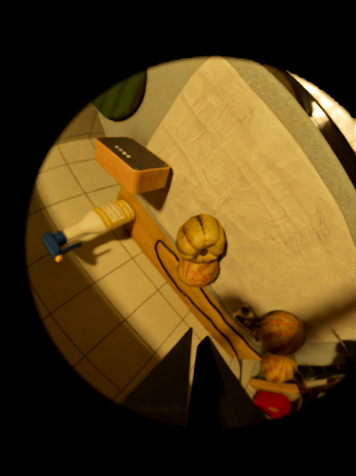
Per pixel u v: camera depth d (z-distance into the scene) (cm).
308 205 24.1
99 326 44.0
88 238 51.2
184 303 63.8
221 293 44.9
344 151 67.5
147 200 42.2
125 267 55.8
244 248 34.0
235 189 28.9
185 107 25.9
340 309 29.0
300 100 46.8
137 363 46.2
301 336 30.0
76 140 59.1
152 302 57.1
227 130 24.7
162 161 32.3
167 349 53.7
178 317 61.0
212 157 28.2
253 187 27.1
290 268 30.7
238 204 30.0
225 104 22.8
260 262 33.6
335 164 20.0
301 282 30.9
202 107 24.7
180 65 22.3
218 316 55.9
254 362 75.2
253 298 39.6
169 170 34.2
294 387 53.7
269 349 31.2
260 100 20.4
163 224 43.5
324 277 28.0
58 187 49.5
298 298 32.9
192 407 6.5
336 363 35.9
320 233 25.0
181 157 31.2
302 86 25.9
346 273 25.5
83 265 47.4
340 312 29.3
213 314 56.9
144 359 47.9
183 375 5.4
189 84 23.5
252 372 72.0
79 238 49.3
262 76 18.6
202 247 27.3
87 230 41.9
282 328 30.5
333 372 38.0
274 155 23.1
